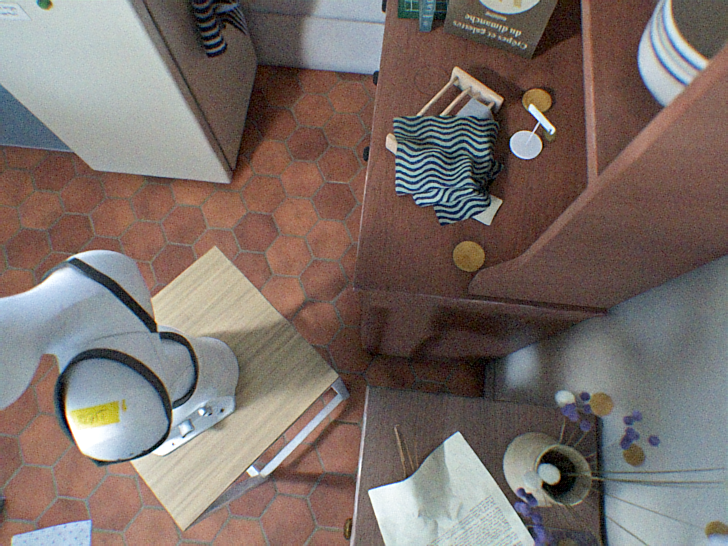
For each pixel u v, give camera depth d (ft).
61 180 6.060
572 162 2.936
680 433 2.011
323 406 5.202
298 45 6.209
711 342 1.884
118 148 5.344
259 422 2.845
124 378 1.706
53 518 4.870
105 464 1.809
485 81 3.123
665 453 2.096
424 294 2.678
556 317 2.938
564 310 2.652
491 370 5.028
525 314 2.952
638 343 2.391
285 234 5.829
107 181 6.056
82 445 1.674
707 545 1.801
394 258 2.744
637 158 1.267
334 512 4.880
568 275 2.197
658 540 2.086
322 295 5.589
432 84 3.117
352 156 6.165
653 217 1.571
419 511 2.411
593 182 1.501
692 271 2.040
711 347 1.881
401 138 2.849
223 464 2.774
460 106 3.064
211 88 4.959
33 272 5.682
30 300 1.592
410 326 3.698
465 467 2.579
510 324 3.257
